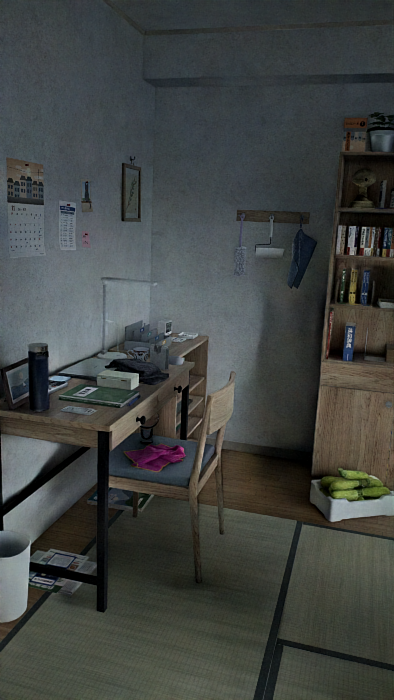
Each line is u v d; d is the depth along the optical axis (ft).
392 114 10.029
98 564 6.771
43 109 7.478
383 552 8.444
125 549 8.226
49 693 5.686
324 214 10.650
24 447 7.838
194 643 6.449
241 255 11.061
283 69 9.766
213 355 11.758
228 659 6.234
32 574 7.454
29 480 8.047
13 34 6.728
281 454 11.725
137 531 8.716
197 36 10.050
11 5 6.640
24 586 6.721
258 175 10.845
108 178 9.507
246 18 9.405
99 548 6.725
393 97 9.975
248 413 11.784
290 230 10.872
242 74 9.963
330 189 10.540
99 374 7.786
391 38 9.237
